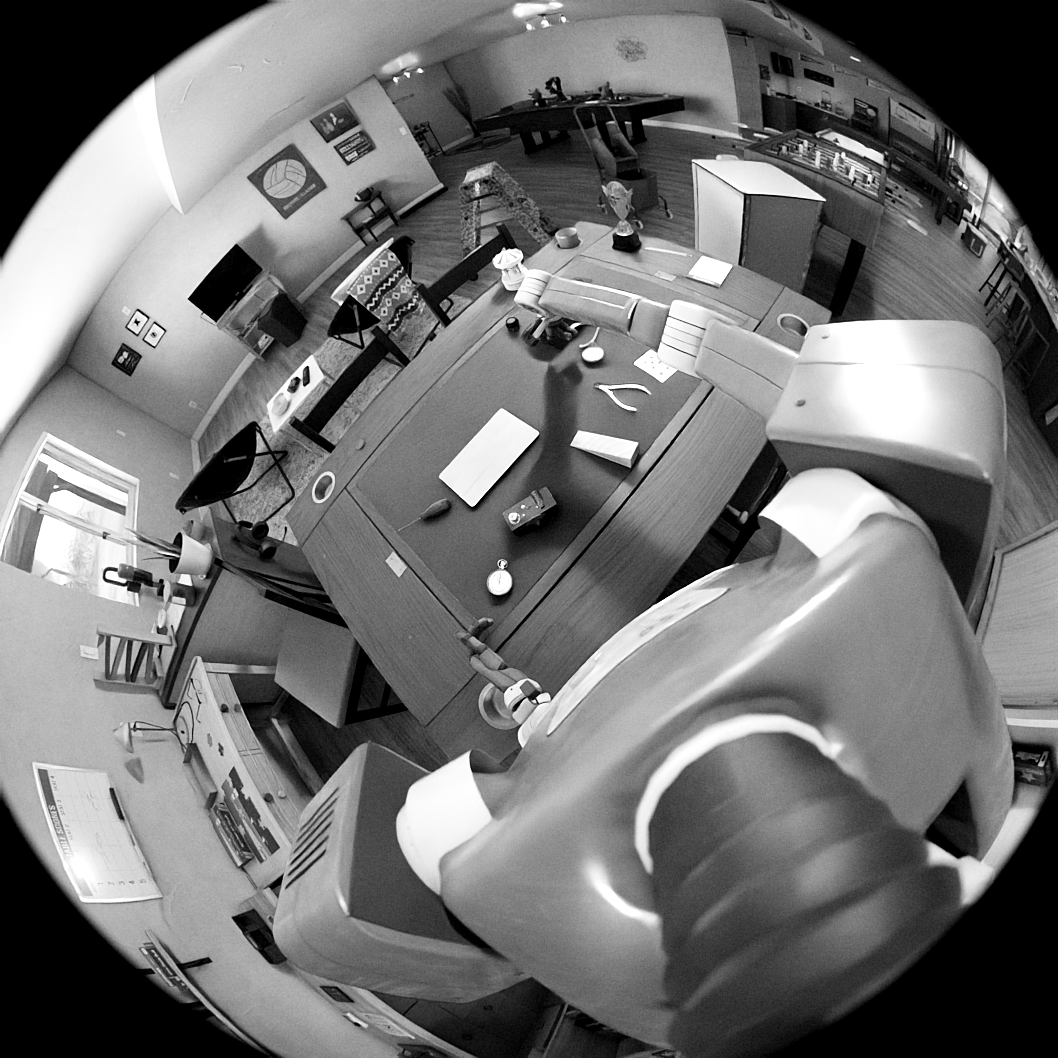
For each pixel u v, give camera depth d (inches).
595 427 29.51
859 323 5.04
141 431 87.98
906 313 46.04
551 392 31.91
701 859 2.05
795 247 35.60
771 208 30.00
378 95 67.34
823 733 3.39
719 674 4.17
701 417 26.90
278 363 115.50
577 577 26.39
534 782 5.44
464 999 3.23
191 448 119.67
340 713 41.89
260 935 15.59
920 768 2.22
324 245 117.37
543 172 109.84
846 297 45.85
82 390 56.30
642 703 4.71
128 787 20.24
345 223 115.92
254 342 124.69
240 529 45.99
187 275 77.72
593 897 3.37
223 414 123.45
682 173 85.55
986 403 2.06
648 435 27.88
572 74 95.24
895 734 2.70
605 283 34.57
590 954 2.89
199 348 103.92
